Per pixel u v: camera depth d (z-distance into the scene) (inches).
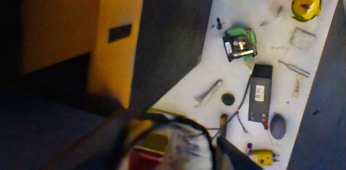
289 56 25.28
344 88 57.44
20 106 13.13
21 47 9.65
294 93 25.88
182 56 20.44
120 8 13.06
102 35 13.50
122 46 13.45
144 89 15.11
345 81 57.11
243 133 27.65
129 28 12.64
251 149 27.87
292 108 26.28
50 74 16.64
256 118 22.98
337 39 55.61
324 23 24.18
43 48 10.50
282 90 26.06
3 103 13.04
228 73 26.58
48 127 12.21
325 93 58.30
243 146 27.95
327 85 57.88
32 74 16.05
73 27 11.79
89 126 12.93
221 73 26.69
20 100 13.56
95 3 12.80
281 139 27.12
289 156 27.36
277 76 25.86
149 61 14.83
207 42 26.27
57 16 10.77
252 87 22.45
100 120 13.55
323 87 58.11
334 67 56.87
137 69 13.65
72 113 13.56
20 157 10.32
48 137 11.63
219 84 26.25
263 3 24.67
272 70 24.32
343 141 59.87
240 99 26.94
